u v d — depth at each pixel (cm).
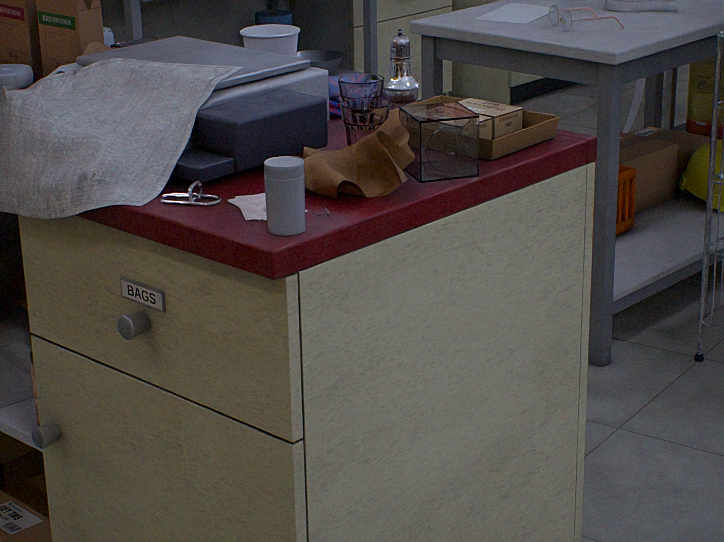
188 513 183.8
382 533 182.0
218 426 174.8
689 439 316.5
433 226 175.8
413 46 553.7
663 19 357.7
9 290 263.2
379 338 173.1
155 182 177.4
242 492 175.0
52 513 206.7
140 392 184.0
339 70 522.7
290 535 170.9
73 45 227.7
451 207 177.6
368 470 177.1
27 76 230.4
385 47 542.3
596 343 351.4
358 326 169.8
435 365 182.3
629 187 390.7
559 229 195.7
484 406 192.1
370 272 169.2
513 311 192.1
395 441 179.8
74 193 178.5
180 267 171.6
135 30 432.8
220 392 172.7
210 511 180.5
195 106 184.5
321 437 169.3
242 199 173.0
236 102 187.2
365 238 167.2
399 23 545.0
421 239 174.7
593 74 332.7
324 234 162.1
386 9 538.1
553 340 200.7
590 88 619.5
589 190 198.9
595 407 332.1
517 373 196.0
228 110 183.4
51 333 194.4
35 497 242.3
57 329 193.1
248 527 176.0
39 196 182.9
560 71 338.7
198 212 169.6
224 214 168.7
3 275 270.5
